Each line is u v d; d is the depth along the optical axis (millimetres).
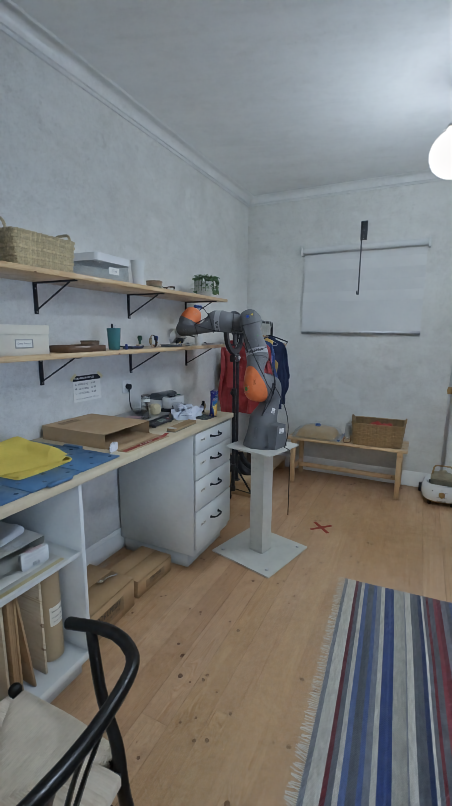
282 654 1776
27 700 1062
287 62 1964
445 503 3267
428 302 3454
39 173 1882
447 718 1483
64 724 998
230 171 3305
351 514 3146
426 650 1799
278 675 1667
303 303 3894
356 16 1675
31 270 1553
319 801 1218
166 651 1788
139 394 2695
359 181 3491
